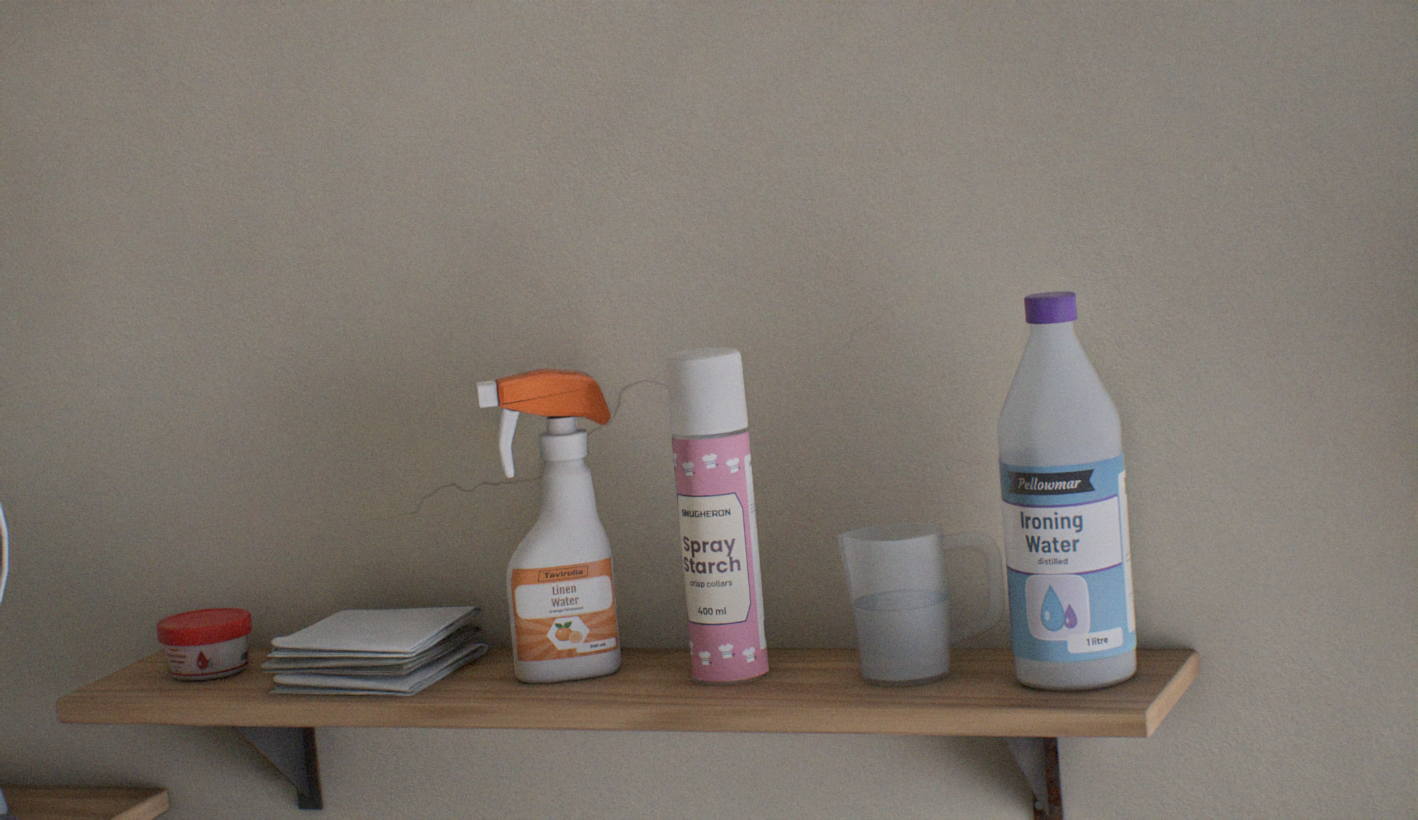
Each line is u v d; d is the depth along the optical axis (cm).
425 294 232.2
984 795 222.3
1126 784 218.2
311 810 243.5
